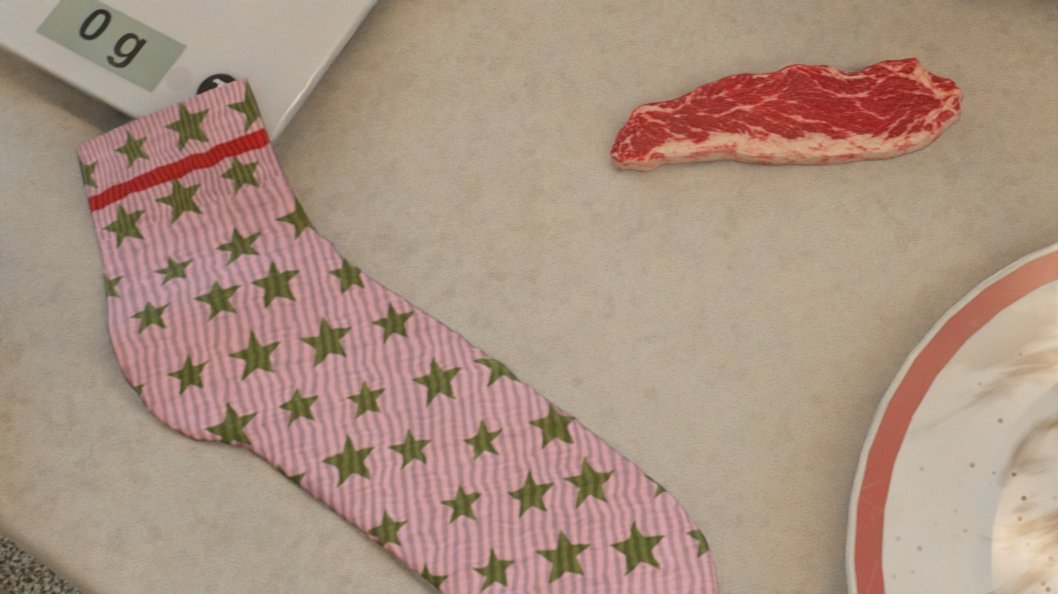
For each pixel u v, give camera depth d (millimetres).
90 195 770
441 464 719
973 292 742
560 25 820
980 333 737
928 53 816
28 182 779
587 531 708
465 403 731
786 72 800
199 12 800
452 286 760
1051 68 814
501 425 727
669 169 787
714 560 707
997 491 716
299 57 790
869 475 706
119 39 792
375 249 767
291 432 724
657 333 751
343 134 792
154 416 727
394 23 819
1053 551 706
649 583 697
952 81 799
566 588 697
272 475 720
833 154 781
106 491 715
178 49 790
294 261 755
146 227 763
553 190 781
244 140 764
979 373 731
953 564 698
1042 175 788
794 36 819
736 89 794
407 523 707
